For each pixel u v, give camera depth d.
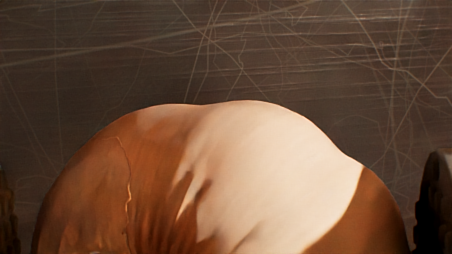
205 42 0.288
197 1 0.285
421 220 0.158
